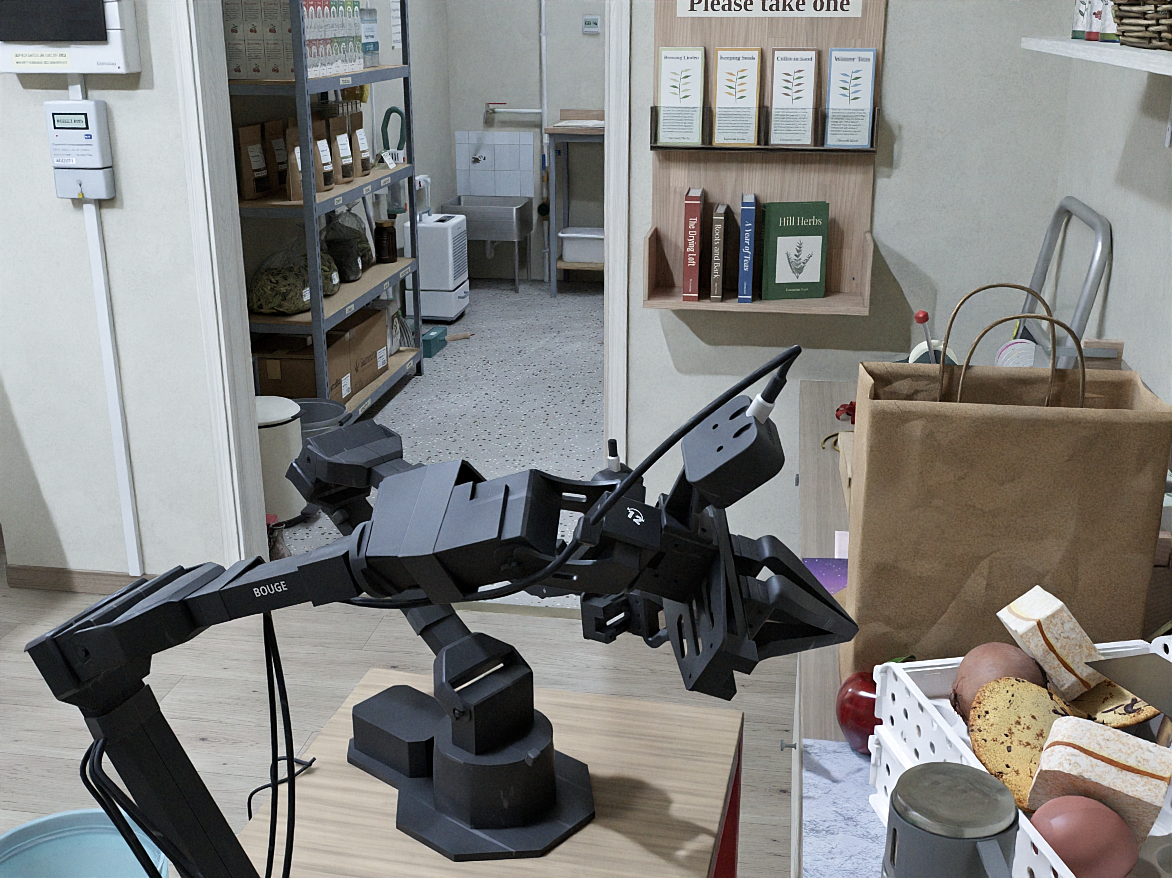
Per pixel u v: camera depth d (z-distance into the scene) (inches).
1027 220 112.19
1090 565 44.59
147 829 31.89
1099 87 97.15
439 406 204.76
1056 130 109.47
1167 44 55.88
